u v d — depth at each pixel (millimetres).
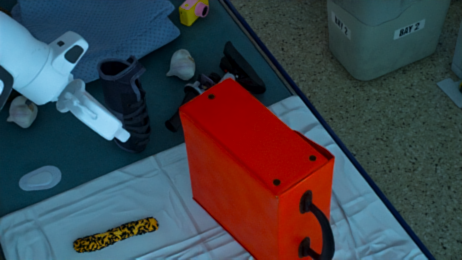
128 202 1564
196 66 1794
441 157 2429
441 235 2255
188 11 1846
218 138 1318
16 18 1903
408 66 2678
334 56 2726
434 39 2644
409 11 2470
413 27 2539
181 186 1581
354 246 1473
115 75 1485
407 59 2655
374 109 2565
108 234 1493
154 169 1612
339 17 2552
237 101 1368
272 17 2867
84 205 1565
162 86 1760
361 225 1500
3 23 1265
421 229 2271
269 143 1306
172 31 1814
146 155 1639
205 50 1825
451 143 2461
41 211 1561
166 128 1683
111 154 1646
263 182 1258
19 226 1539
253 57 1803
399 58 2629
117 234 1494
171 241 1502
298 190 1266
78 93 1341
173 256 1481
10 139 1687
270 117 1341
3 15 1277
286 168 1271
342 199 1540
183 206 1551
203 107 1363
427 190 2355
